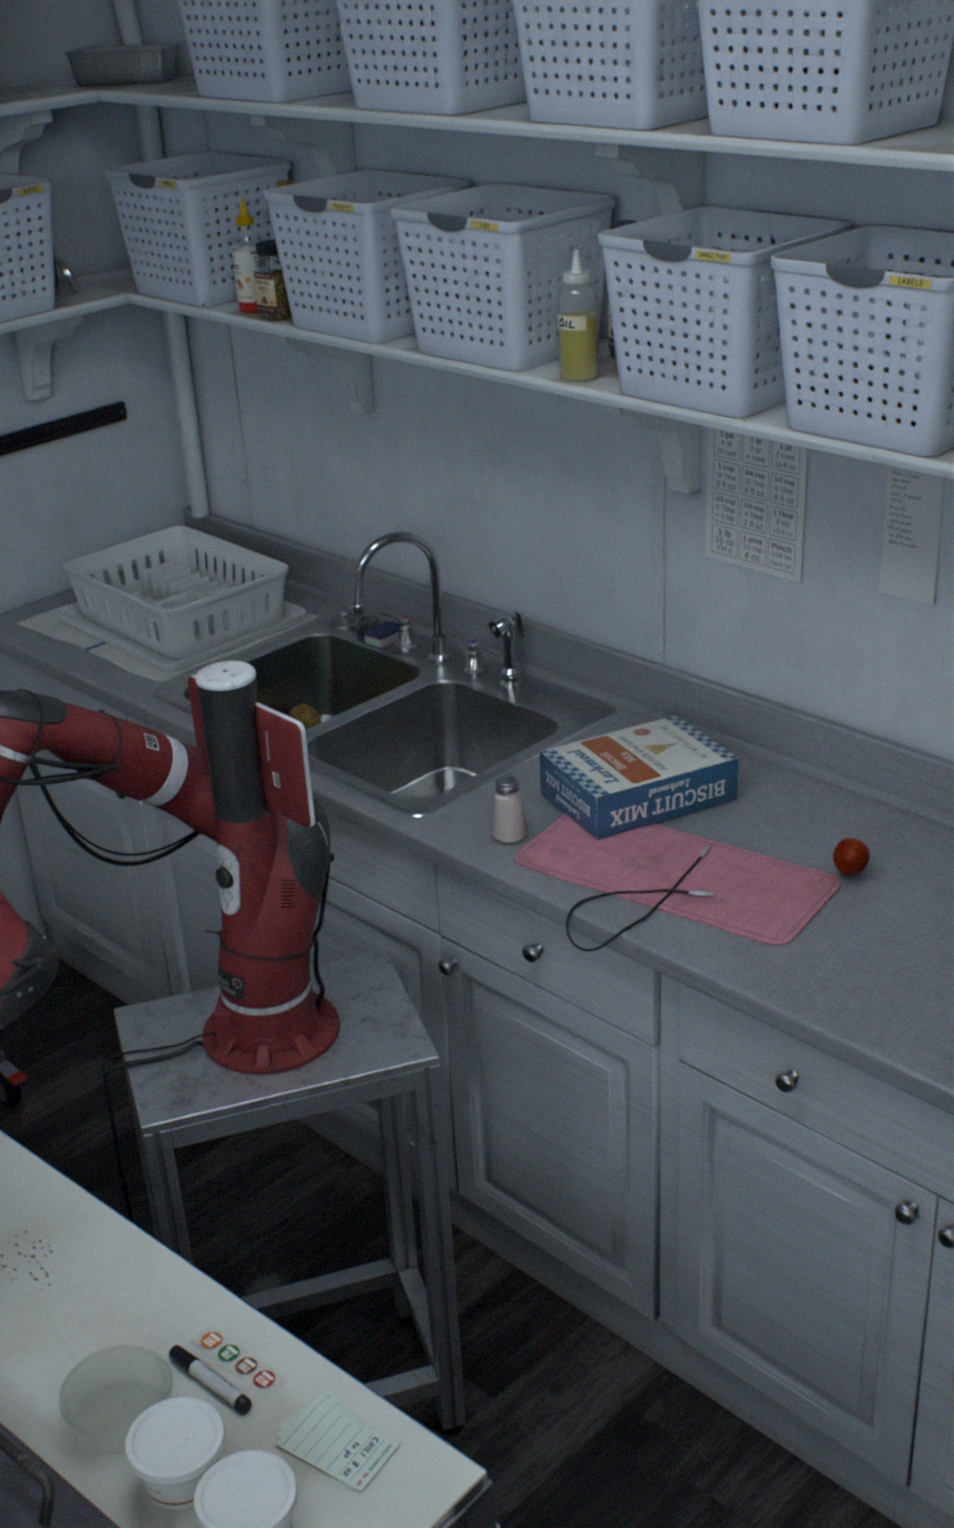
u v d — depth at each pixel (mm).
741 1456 2824
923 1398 2508
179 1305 2007
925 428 2317
